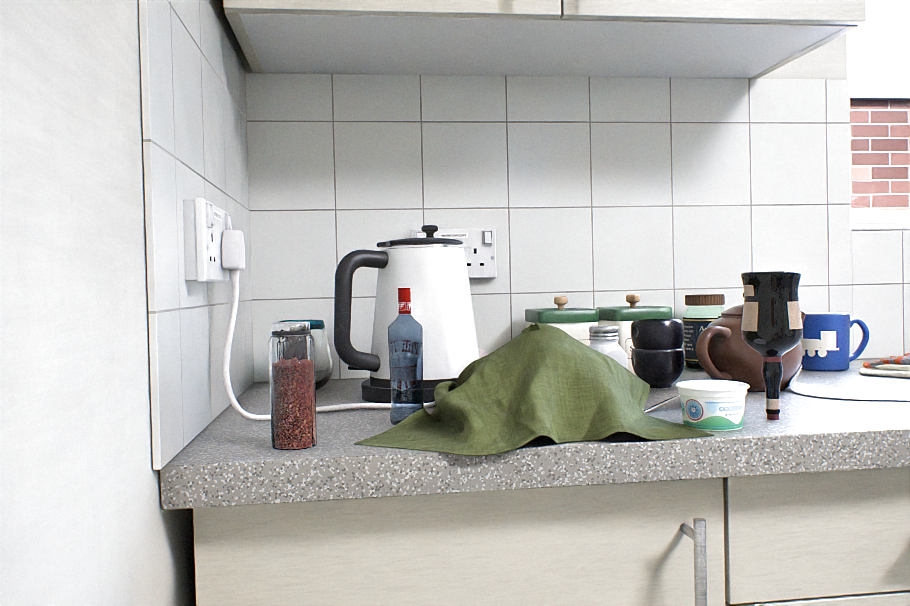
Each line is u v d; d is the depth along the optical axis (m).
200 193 0.889
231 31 1.207
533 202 1.365
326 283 1.322
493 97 1.353
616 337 1.051
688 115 1.399
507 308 1.362
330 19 1.050
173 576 0.750
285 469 0.713
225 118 1.079
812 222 1.432
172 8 0.772
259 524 0.750
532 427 0.744
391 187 1.333
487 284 1.357
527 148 1.362
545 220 1.368
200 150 0.896
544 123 1.365
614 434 0.796
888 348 1.456
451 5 1.037
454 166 1.346
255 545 0.750
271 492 0.712
